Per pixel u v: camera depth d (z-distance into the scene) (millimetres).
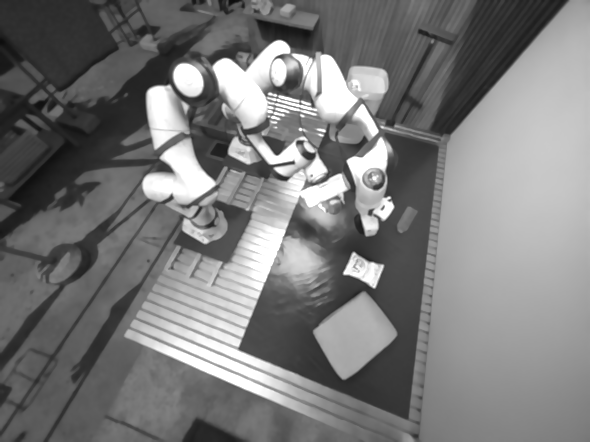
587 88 589
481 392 602
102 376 1480
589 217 489
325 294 961
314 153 793
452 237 960
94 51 2199
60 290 1697
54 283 1640
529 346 523
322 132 1342
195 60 536
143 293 1696
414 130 1360
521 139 757
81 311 1639
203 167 2181
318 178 844
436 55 1382
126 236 1880
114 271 1761
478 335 670
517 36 1195
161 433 1366
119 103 2526
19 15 1677
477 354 652
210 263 1022
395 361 863
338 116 658
